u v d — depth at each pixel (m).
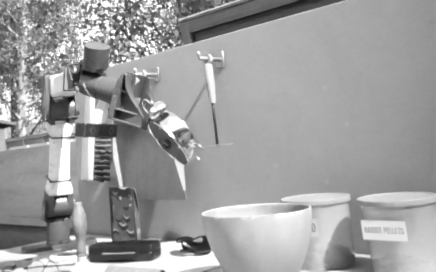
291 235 0.869
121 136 1.591
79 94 1.847
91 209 1.751
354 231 1.113
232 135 1.360
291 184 1.228
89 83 1.250
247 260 0.868
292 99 1.243
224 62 1.397
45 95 1.510
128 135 1.600
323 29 1.200
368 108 1.112
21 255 1.473
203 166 1.421
